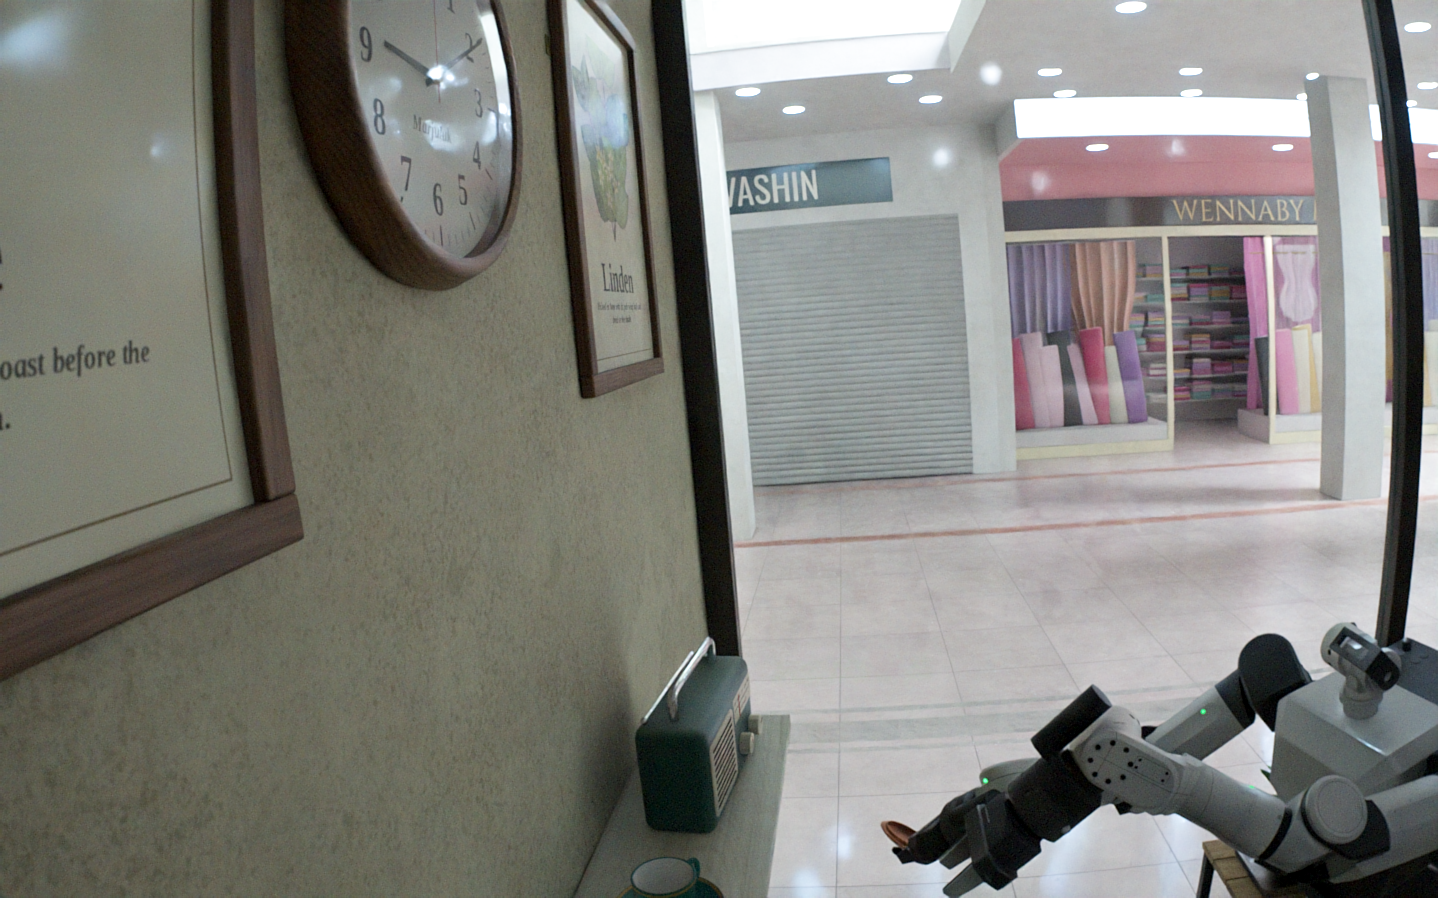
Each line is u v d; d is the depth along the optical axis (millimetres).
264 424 404
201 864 343
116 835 295
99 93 295
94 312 302
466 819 627
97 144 298
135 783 312
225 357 388
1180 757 827
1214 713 1215
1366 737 925
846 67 6622
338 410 503
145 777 318
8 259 255
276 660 424
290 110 450
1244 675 1192
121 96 309
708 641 1081
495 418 750
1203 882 1623
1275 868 808
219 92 370
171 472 347
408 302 598
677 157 1589
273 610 426
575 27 1010
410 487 590
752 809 984
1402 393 1478
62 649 266
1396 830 734
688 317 1643
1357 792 752
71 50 276
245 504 400
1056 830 875
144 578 314
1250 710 1212
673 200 1605
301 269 466
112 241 311
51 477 278
